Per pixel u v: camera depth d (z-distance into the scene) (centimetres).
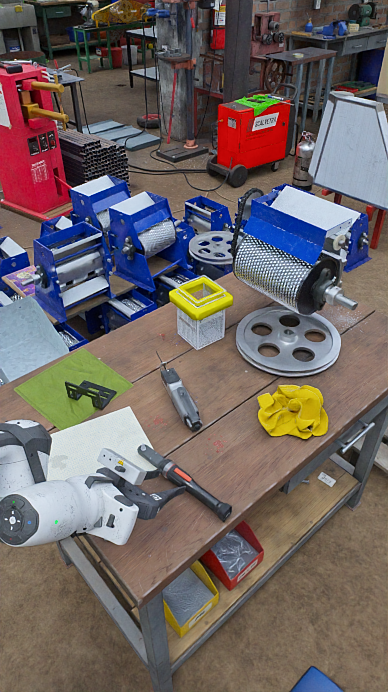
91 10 783.8
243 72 437.5
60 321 231.1
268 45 510.9
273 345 141.7
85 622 165.8
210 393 129.6
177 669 155.1
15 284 256.4
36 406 126.2
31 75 345.7
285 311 153.1
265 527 170.5
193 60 466.6
